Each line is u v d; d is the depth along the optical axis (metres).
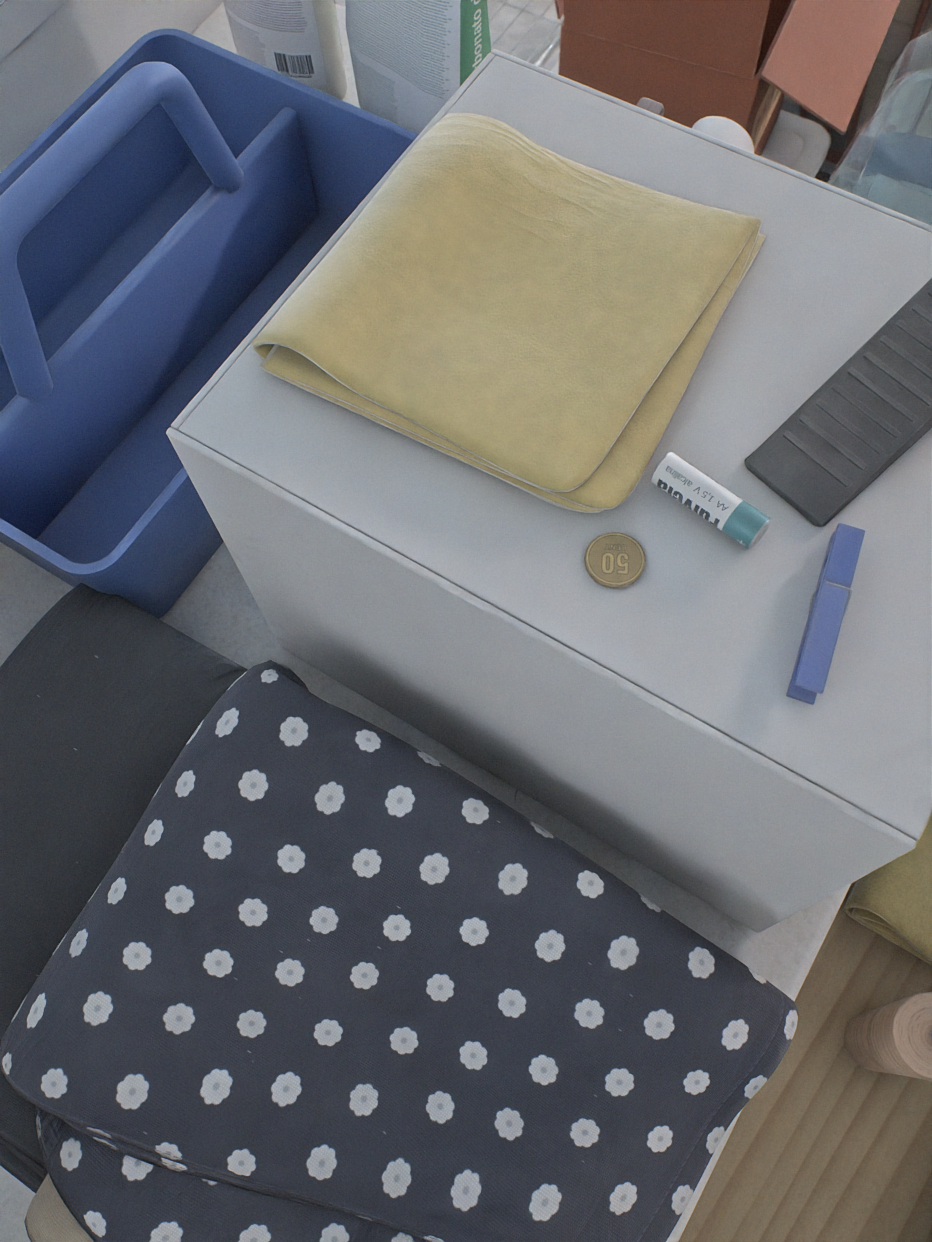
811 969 0.750
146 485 0.727
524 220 0.473
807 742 0.383
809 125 1.271
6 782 0.597
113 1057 0.497
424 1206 0.491
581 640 0.402
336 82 0.848
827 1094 0.718
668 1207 0.506
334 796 0.512
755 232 0.463
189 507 0.635
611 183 0.483
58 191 0.573
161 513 0.600
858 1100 0.716
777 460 0.422
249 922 0.511
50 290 0.777
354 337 0.442
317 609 0.545
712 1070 0.506
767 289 0.464
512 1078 0.502
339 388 0.440
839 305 0.459
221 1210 0.500
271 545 0.496
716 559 0.413
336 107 0.717
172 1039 0.502
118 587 0.618
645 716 0.405
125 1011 0.499
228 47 0.901
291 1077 0.507
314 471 0.436
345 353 0.439
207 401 0.452
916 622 0.399
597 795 0.539
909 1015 0.624
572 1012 0.501
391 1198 0.495
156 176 0.815
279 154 0.734
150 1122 0.497
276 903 0.512
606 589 0.410
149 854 0.518
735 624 0.402
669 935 0.503
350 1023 0.514
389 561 0.423
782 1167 0.702
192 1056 0.503
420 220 0.462
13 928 0.583
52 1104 0.492
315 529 0.441
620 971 0.500
